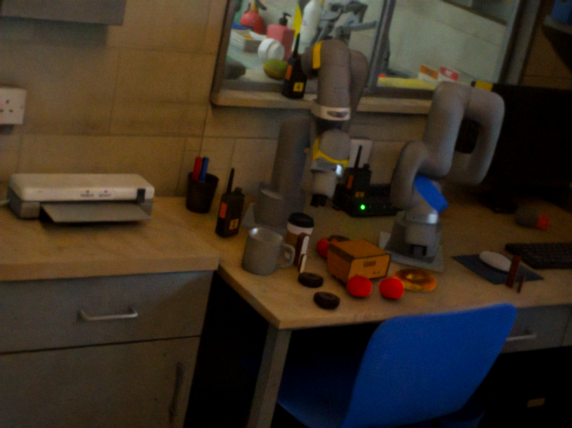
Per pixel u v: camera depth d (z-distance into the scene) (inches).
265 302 96.34
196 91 113.98
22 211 98.06
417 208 105.25
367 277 104.50
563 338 116.20
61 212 98.07
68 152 109.20
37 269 91.15
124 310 97.80
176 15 109.44
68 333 95.72
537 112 130.87
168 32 109.71
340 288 102.54
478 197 138.24
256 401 98.15
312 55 106.08
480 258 116.20
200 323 102.77
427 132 103.22
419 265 111.46
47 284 92.75
